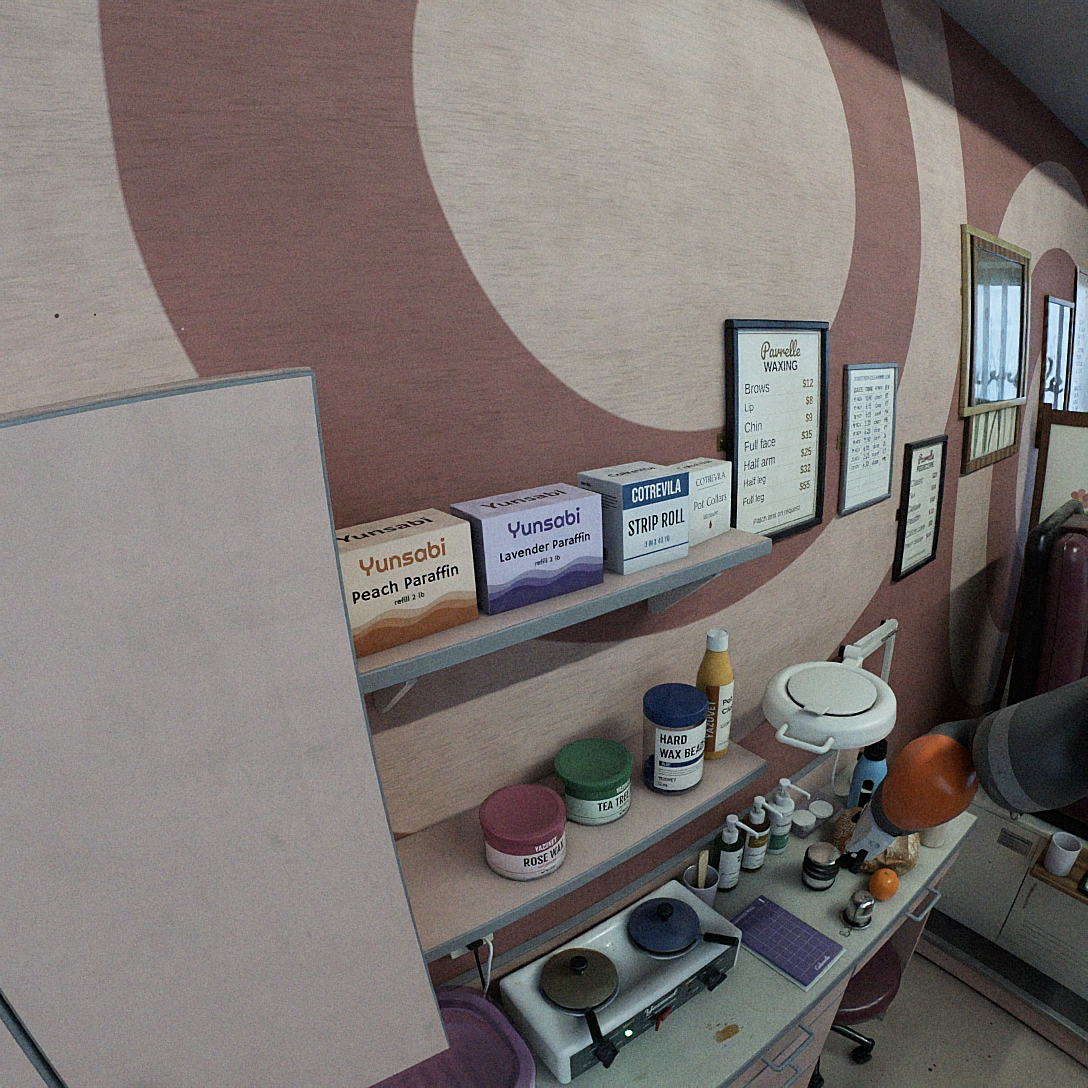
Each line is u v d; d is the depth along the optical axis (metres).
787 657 1.199
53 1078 0.321
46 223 0.438
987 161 1.372
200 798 0.348
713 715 0.883
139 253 0.491
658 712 0.810
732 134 0.841
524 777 0.884
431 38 0.580
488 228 0.675
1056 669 1.367
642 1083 0.776
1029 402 1.841
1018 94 1.441
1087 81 1.404
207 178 0.506
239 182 0.523
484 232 0.674
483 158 0.651
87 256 0.465
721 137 0.831
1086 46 1.232
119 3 0.419
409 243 0.632
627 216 0.772
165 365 0.530
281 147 0.535
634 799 0.841
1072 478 1.819
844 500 1.174
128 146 0.458
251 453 0.329
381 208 0.606
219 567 0.332
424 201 0.628
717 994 0.920
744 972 0.956
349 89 0.552
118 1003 0.335
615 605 0.681
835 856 1.099
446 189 0.638
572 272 0.747
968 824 1.197
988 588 1.904
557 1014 0.816
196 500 0.318
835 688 0.898
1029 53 1.281
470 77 0.616
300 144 0.544
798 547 1.135
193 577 0.325
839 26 0.934
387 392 0.658
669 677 1.008
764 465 1.013
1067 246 1.908
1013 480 1.858
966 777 0.719
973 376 1.448
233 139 0.508
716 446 0.951
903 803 0.770
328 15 0.517
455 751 0.807
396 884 0.444
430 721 0.776
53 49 0.403
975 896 1.594
